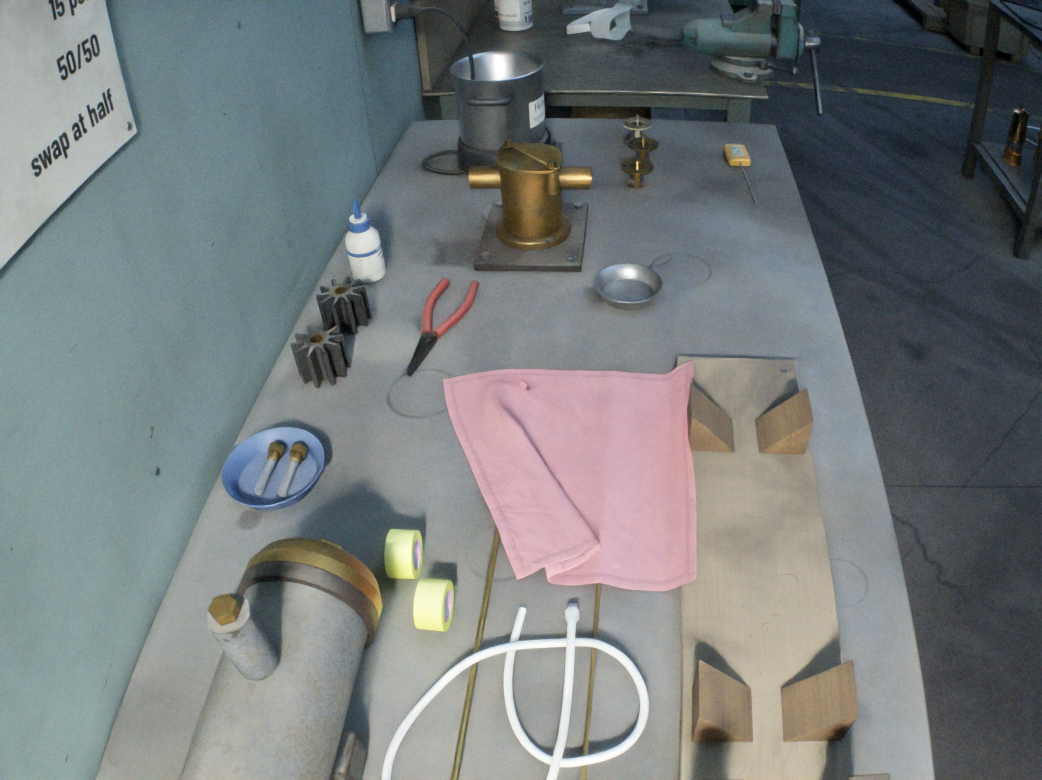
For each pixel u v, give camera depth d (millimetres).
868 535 739
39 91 490
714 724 559
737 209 1209
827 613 662
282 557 577
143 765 587
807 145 3405
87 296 600
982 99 2924
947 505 1864
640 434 858
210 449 831
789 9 1482
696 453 814
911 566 1741
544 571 735
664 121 1471
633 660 660
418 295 1075
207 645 683
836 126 3570
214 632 462
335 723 526
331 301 1000
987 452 1985
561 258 1101
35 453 537
